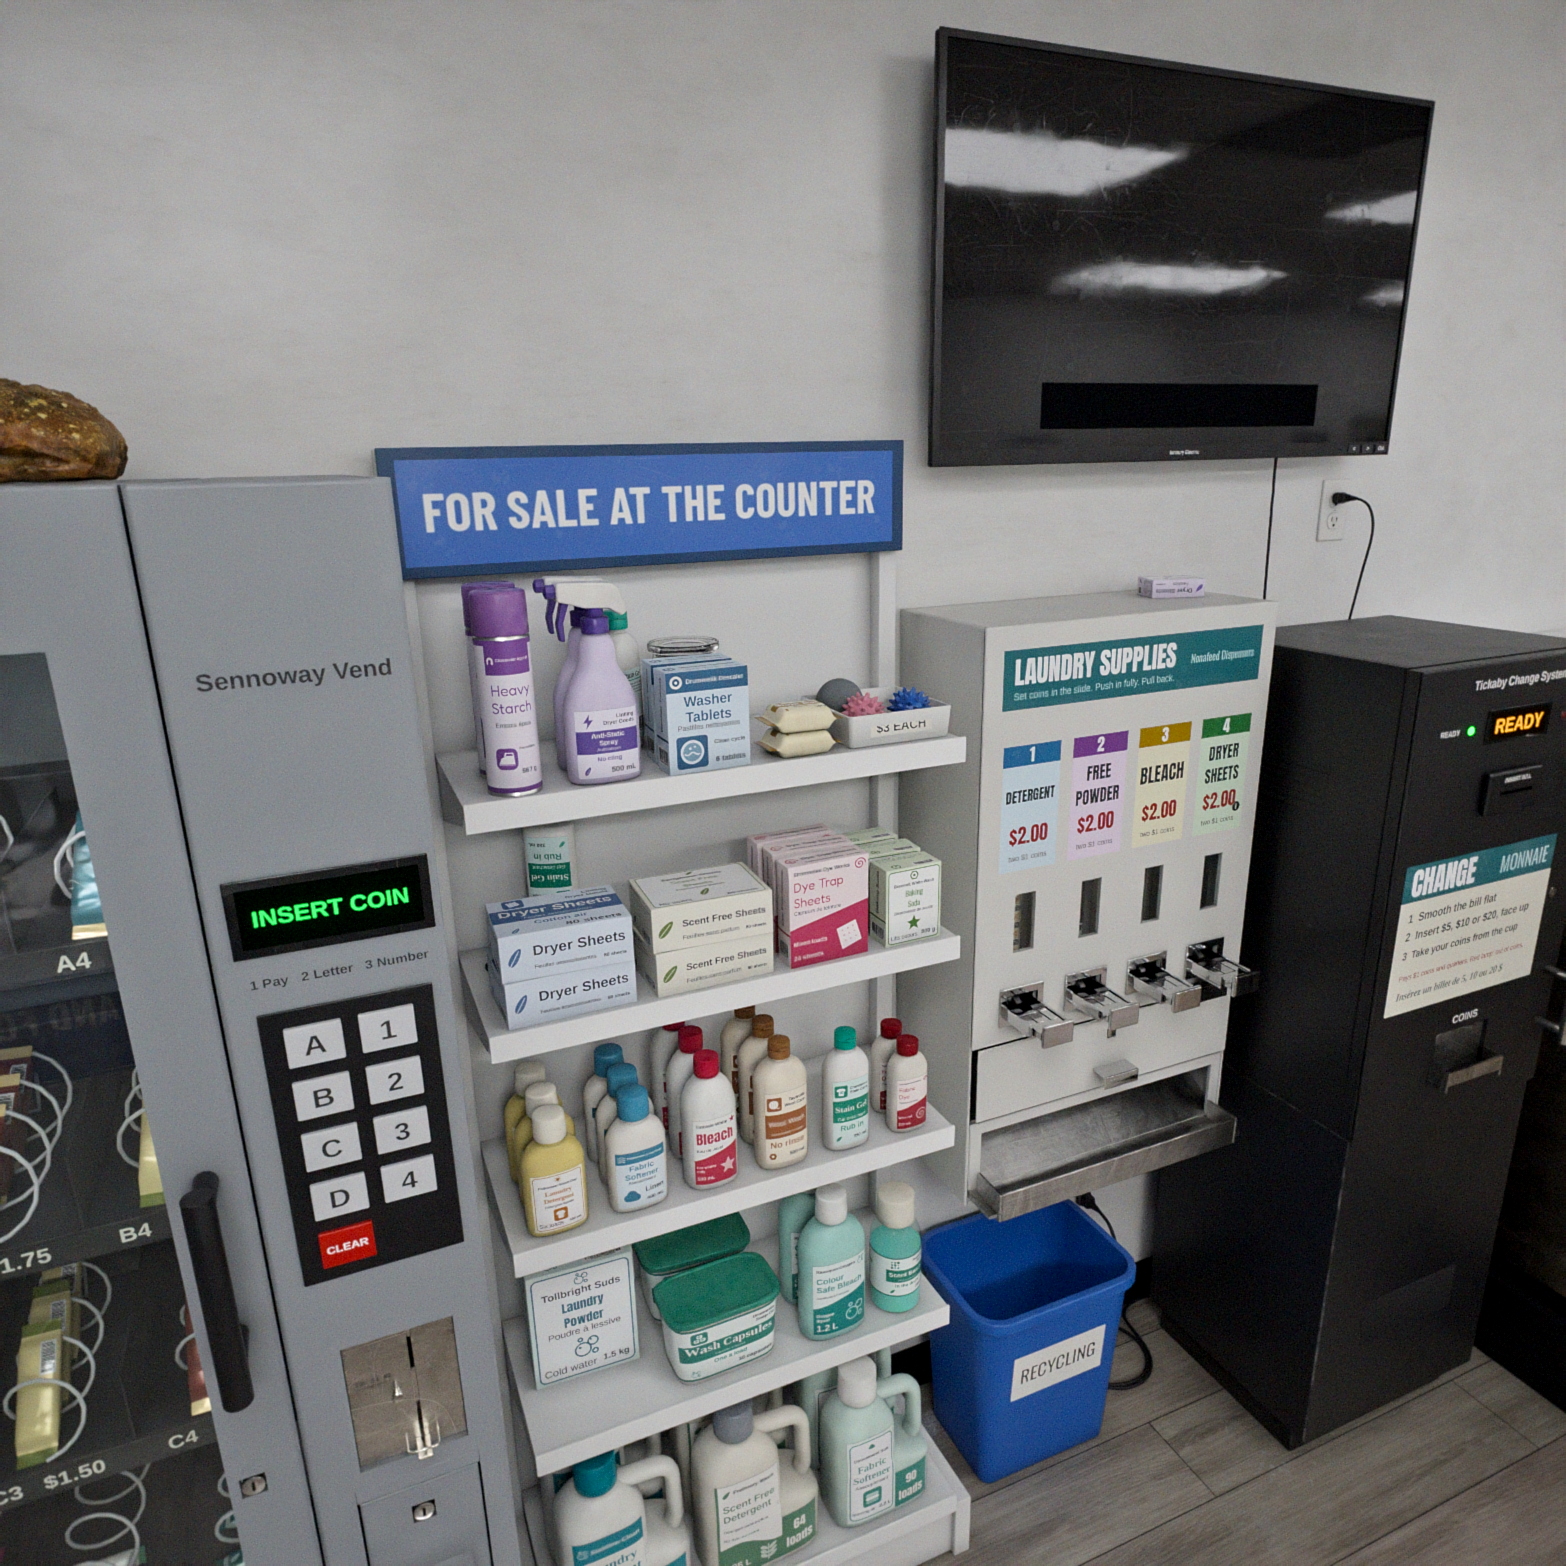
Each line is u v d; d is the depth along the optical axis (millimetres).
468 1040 1630
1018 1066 1793
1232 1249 2118
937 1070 1862
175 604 708
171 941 760
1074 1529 1942
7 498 658
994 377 1637
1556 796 1796
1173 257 1708
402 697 780
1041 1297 2249
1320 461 2049
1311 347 1865
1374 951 1732
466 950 1590
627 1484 1630
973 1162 1825
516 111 1365
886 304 1626
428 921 828
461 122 1344
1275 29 1771
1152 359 1741
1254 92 1690
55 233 1215
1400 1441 2099
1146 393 1753
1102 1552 1900
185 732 730
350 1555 948
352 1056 832
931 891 1574
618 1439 1579
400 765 792
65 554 678
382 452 1332
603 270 1454
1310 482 2052
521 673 1258
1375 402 1955
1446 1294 2080
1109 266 1667
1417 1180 1943
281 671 744
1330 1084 1848
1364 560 2043
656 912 1407
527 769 1289
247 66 1245
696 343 1528
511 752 1275
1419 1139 1912
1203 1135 1942
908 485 1717
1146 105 1621
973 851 1662
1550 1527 1926
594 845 1630
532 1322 1609
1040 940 1741
